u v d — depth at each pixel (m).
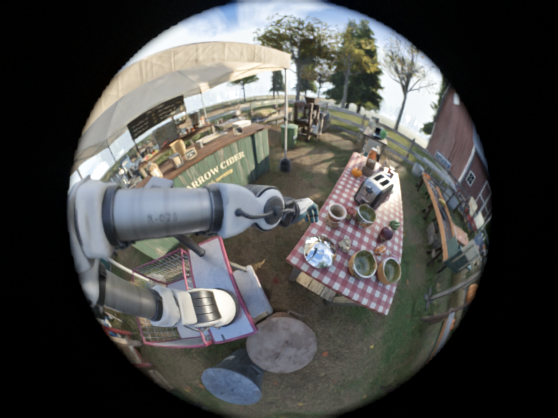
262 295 1.018
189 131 2.414
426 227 1.488
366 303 0.370
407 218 1.667
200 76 1.395
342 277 0.460
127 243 0.067
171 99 1.558
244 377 0.277
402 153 3.873
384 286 0.400
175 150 1.138
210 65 1.026
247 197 0.153
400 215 0.651
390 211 0.676
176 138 2.107
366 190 0.584
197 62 0.369
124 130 0.947
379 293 0.385
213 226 0.130
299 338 0.470
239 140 1.509
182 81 1.309
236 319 0.385
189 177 1.187
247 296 1.006
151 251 1.012
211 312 0.252
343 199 0.741
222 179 1.620
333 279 0.458
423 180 1.968
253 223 0.177
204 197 0.122
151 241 0.991
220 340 0.311
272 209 0.183
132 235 0.062
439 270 0.836
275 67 1.058
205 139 1.523
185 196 0.106
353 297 0.398
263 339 0.468
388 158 3.263
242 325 0.370
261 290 1.049
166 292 0.170
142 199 0.070
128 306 0.056
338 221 0.572
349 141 3.809
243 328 0.362
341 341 0.751
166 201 0.089
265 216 0.167
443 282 0.683
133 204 0.061
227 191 0.131
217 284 0.476
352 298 0.400
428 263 1.022
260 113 3.770
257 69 1.202
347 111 3.683
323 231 0.606
